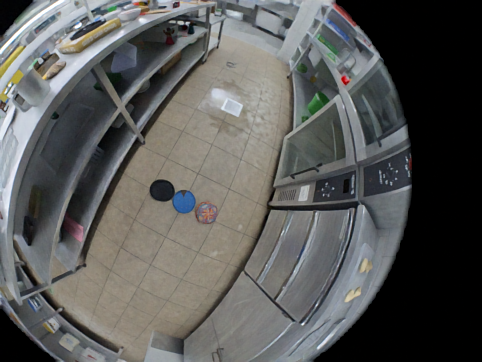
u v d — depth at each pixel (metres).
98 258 0.952
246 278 0.717
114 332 0.694
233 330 0.411
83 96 0.691
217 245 0.999
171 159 1.159
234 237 1.011
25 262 0.777
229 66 1.467
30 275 0.747
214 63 1.474
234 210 1.062
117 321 0.761
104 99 0.672
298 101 1.096
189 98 1.310
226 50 1.584
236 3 1.575
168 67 1.106
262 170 1.138
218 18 0.936
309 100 1.120
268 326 0.270
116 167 0.923
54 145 0.605
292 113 1.306
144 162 1.154
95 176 0.902
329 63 0.423
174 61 1.119
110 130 0.987
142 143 1.172
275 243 0.646
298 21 0.647
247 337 0.293
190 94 1.324
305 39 0.879
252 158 1.163
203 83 1.368
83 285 0.858
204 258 0.974
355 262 0.134
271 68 1.520
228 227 1.033
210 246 0.998
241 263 0.955
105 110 0.651
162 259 0.972
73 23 0.877
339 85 0.371
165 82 1.099
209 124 1.237
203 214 0.937
